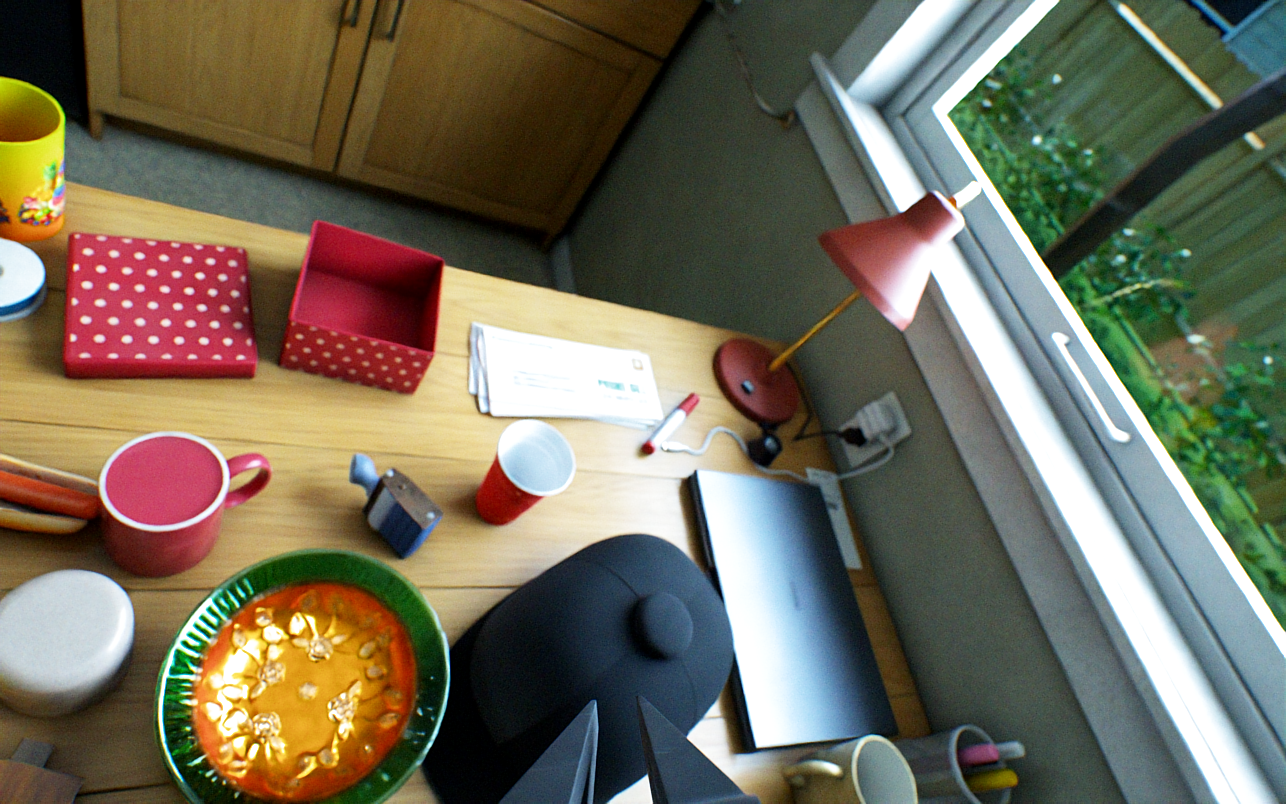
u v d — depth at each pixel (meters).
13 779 0.435
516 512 0.697
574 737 0.199
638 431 0.903
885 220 0.705
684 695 0.574
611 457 0.857
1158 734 0.660
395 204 1.963
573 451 0.833
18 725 0.472
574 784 0.177
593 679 0.544
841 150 1.132
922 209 0.687
